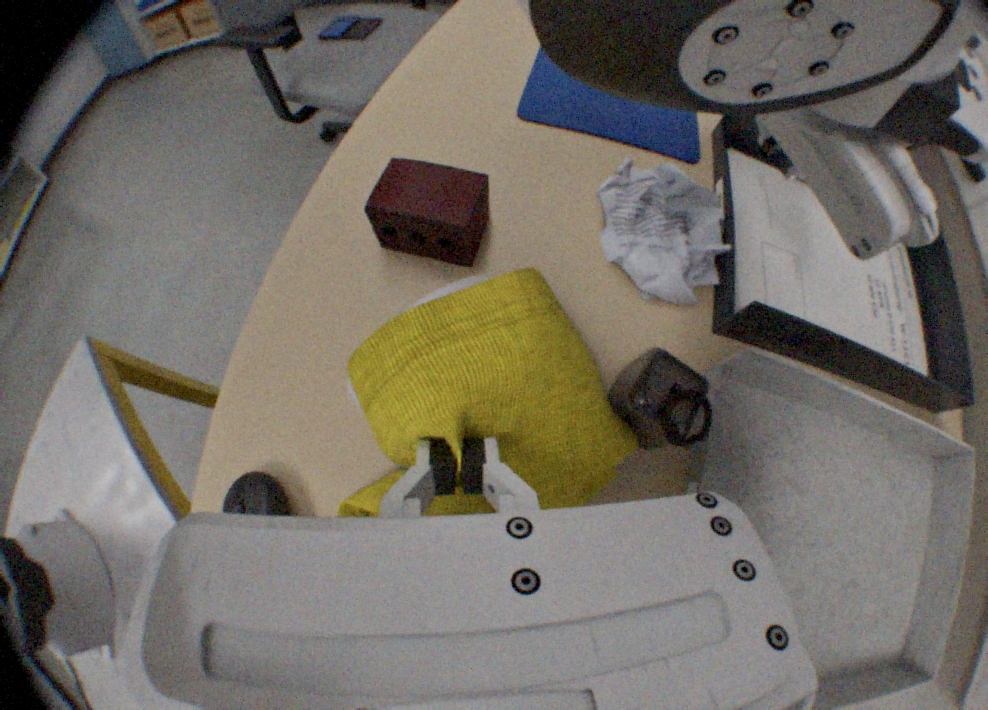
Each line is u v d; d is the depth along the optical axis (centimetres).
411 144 30.0
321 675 6.9
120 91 108.1
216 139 107.2
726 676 7.7
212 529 8.9
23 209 75.3
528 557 10.4
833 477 28.3
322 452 24.2
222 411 23.6
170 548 7.8
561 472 20.4
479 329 15.9
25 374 74.0
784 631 8.7
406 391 14.4
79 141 97.8
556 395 18.5
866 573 27.0
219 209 101.6
